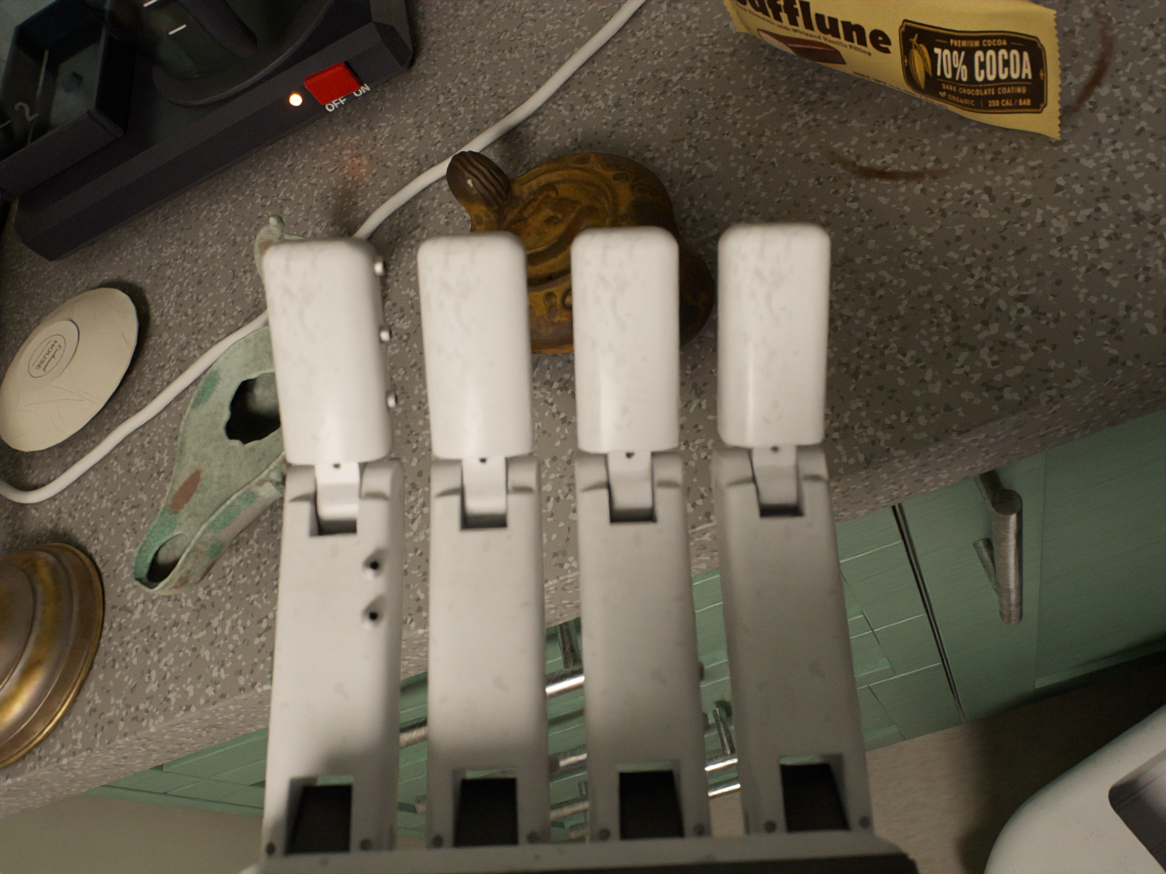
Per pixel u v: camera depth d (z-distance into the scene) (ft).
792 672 0.378
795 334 0.389
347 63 1.594
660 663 0.379
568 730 2.171
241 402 1.354
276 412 1.361
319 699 0.374
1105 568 2.027
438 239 0.380
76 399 1.572
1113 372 0.945
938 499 1.452
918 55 1.083
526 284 0.395
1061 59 1.133
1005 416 0.972
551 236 1.212
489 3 1.678
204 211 1.759
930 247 1.093
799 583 0.390
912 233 1.112
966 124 1.148
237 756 1.847
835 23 1.141
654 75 1.416
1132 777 2.488
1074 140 1.078
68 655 1.334
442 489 0.409
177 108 1.707
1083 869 2.190
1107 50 1.111
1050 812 2.267
